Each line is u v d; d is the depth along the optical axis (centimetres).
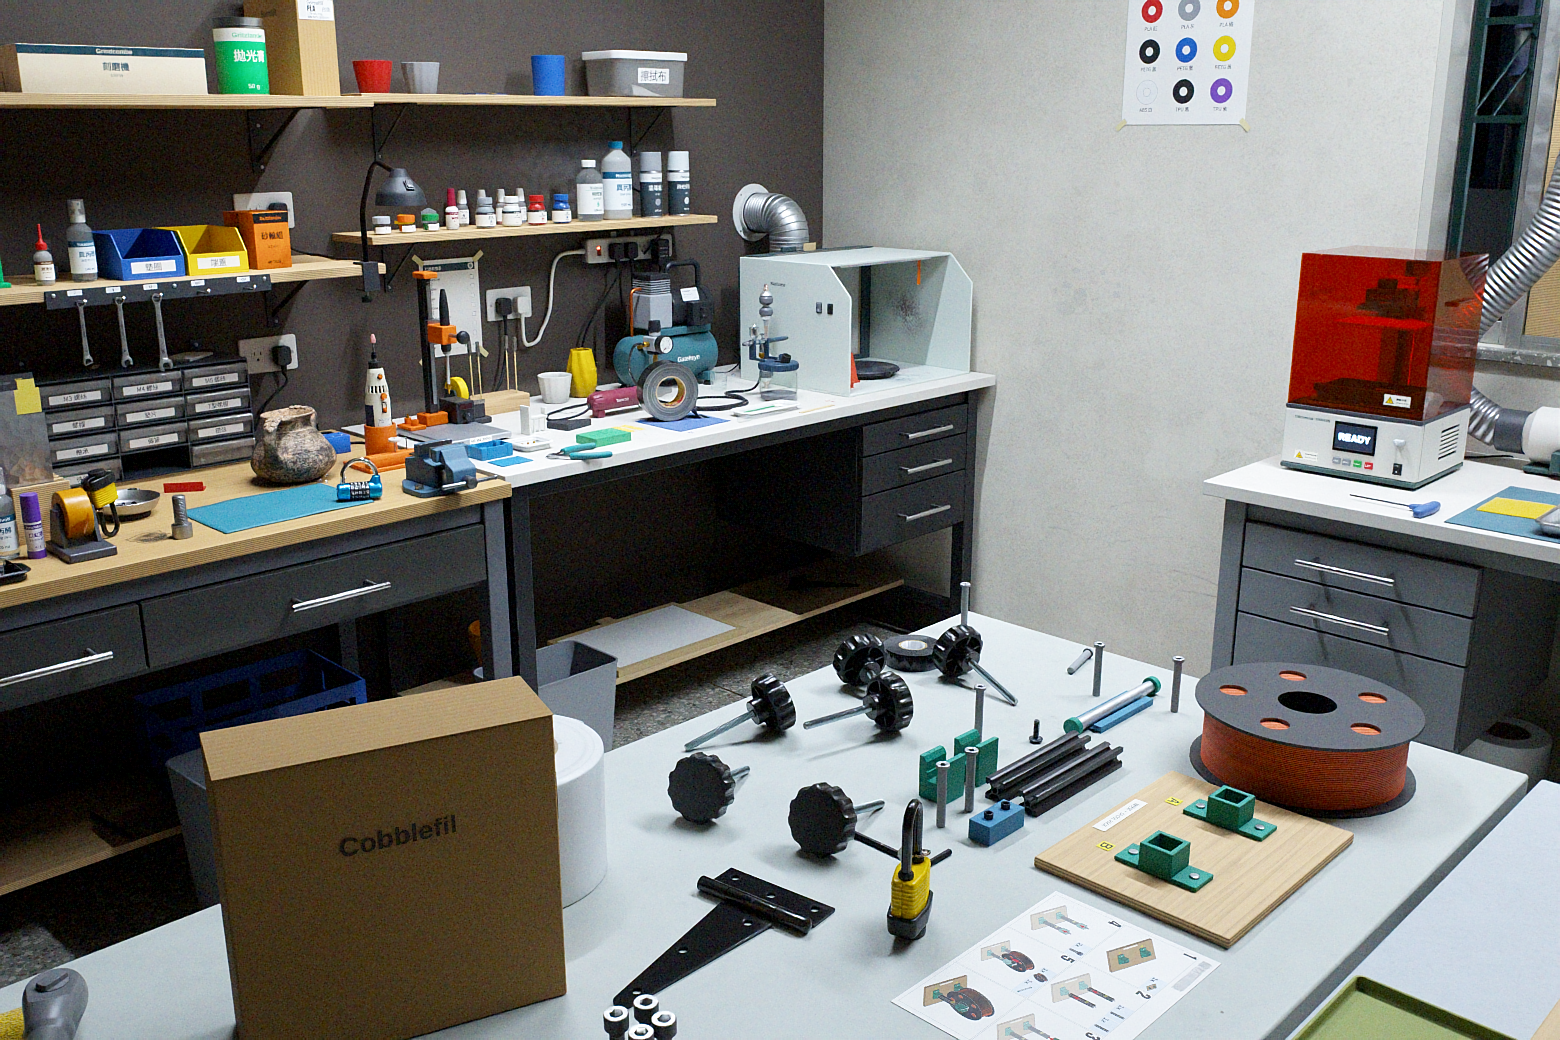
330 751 83.7
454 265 300.4
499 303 307.9
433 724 87.5
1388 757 119.4
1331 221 281.0
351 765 83.7
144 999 94.1
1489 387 265.4
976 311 348.9
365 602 226.9
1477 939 100.6
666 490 357.6
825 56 368.1
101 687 263.1
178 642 205.4
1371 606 231.2
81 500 199.9
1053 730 136.4
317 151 273.7
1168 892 105.6
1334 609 236.0
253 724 87.5
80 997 89.3
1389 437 238.7
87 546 200.3
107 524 216.7
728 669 359.1
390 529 228.8
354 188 280.8
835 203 375.6
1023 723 138.1
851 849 113.9
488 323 309.7
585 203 306.2
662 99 311.9
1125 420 324.3
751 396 319.9
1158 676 149.8
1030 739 133.6
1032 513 348.5
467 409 283.0
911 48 347.6
